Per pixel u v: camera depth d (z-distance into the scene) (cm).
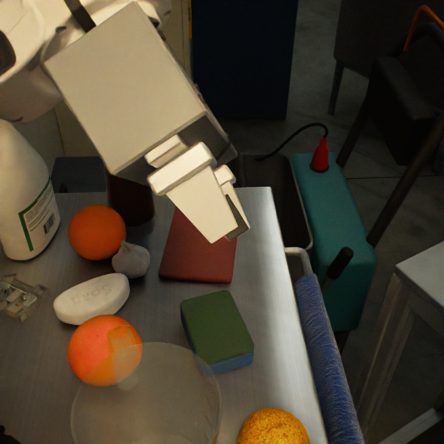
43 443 56.2
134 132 25.4
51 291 71.3
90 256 72.2
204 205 27.4
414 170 107.0
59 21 28.9
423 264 82.4
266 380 61.9
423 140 104.4
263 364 63.5
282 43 250.6
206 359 60.1
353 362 169.3
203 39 249.9
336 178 137.5
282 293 71.7
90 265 74.9
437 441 124.8
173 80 25.2
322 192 133.1
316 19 376.0
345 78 311.9
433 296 77.7
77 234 71.1
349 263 116.7
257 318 68.5
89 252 71.6
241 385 61.4
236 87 265.4
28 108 34.6
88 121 25.7
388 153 255.8
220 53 254.1
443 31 104.8
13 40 30.0
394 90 110.7
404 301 83.2
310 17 378.5
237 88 265.7
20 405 59.3
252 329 67.2
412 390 162.4
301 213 127.7
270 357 64.2
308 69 319.7
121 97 25.5
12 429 57.3
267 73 260.4
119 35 25.6
